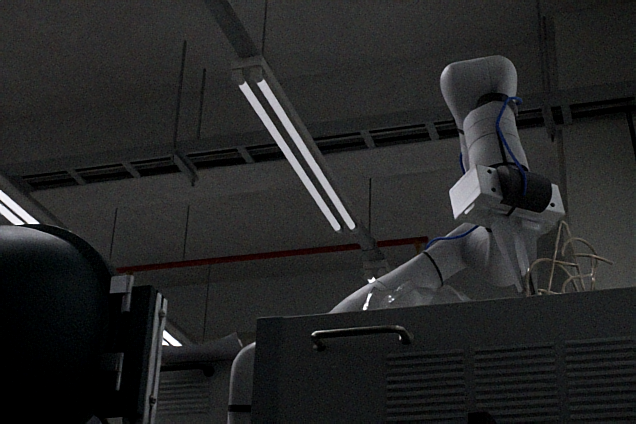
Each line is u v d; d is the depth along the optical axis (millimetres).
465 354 1213
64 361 1352
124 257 6615
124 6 4470
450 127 4223
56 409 1364
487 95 1511
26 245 1395
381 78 4730
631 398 1135
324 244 6361
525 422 1159
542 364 1182
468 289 6375
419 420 1195
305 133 4074
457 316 1236
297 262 6592
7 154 5167
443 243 1742
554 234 6147
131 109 5067
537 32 4528
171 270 6759
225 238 6337
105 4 4463
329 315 1285
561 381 1167
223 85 4950
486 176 1404
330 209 4582
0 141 5217
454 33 4553
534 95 4073
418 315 1251
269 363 1279
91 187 5036
